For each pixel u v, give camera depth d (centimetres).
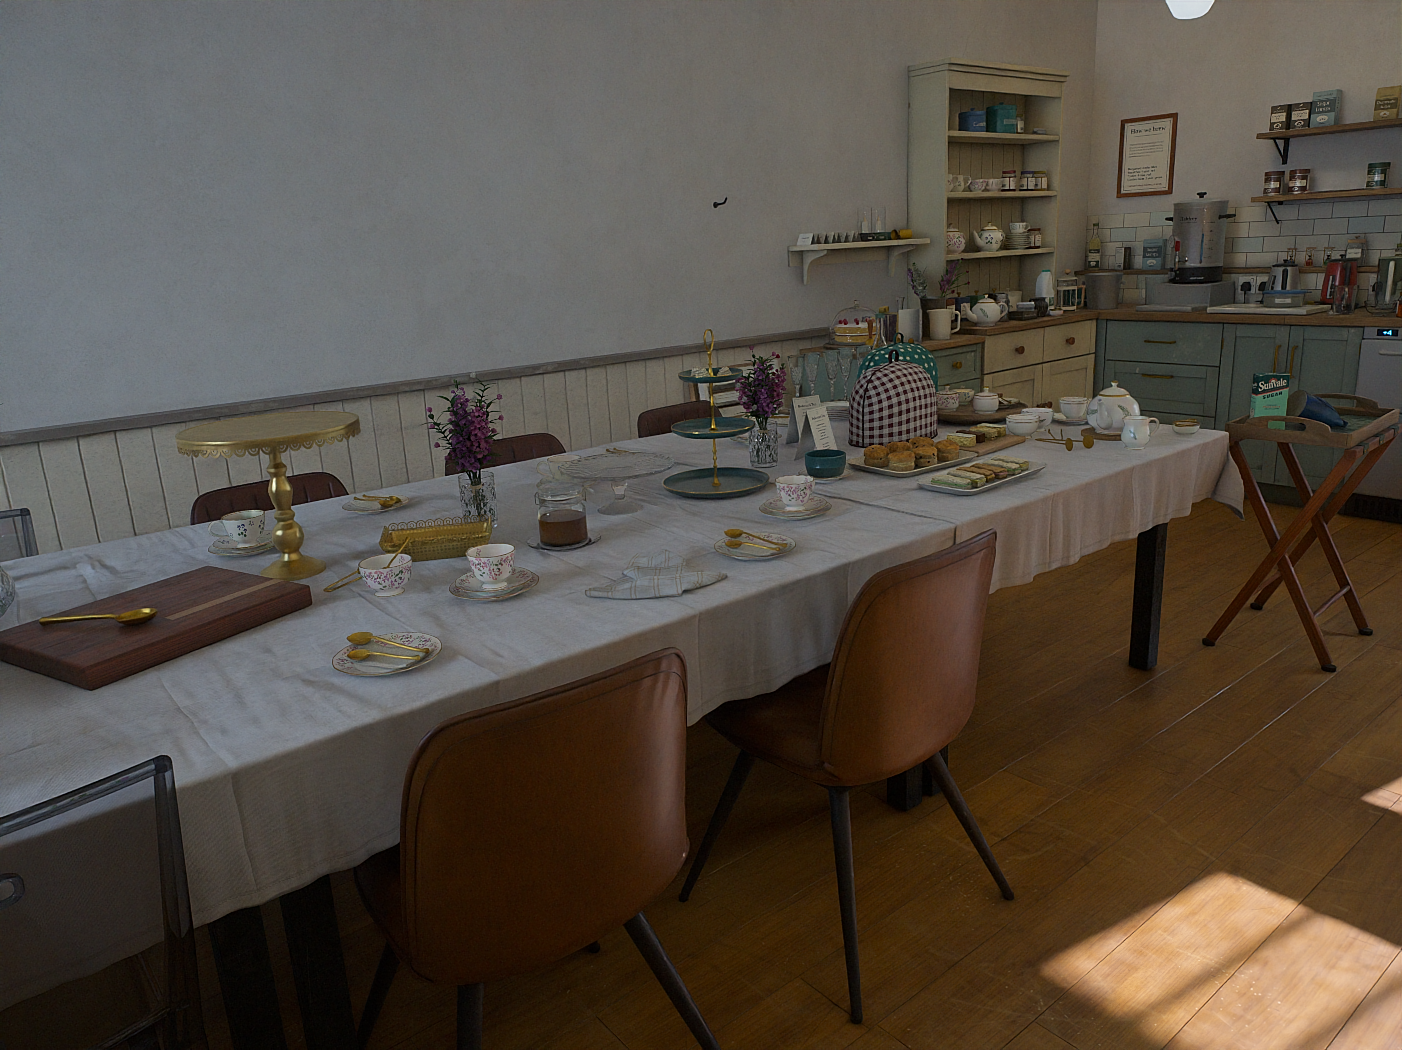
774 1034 175.6
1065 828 231.2
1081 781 250.4
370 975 195.1
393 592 183.5
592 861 134.5
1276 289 488.4
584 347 386.2
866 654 166.2
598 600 175.8
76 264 277.3
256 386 312.9
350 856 135.5
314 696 142.7
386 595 182.9
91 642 156.8
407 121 328.1
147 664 154.9
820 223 453.7
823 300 463.5
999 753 265.8
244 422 198.7
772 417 334.3
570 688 124.9
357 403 329.5
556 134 362.9
